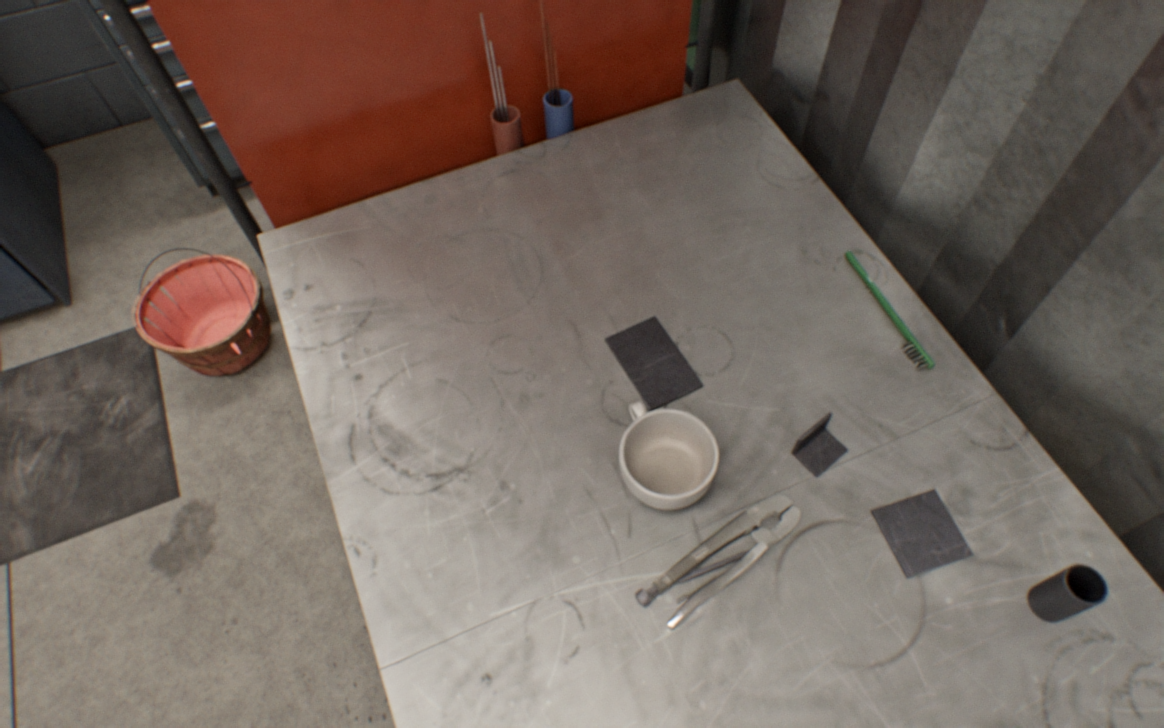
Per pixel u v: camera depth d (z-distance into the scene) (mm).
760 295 938
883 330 908
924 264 1000
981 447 828
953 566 763
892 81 896
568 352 901
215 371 1869
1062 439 871
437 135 1108
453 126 1107
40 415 1872
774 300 933
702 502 803
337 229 1006
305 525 1719
